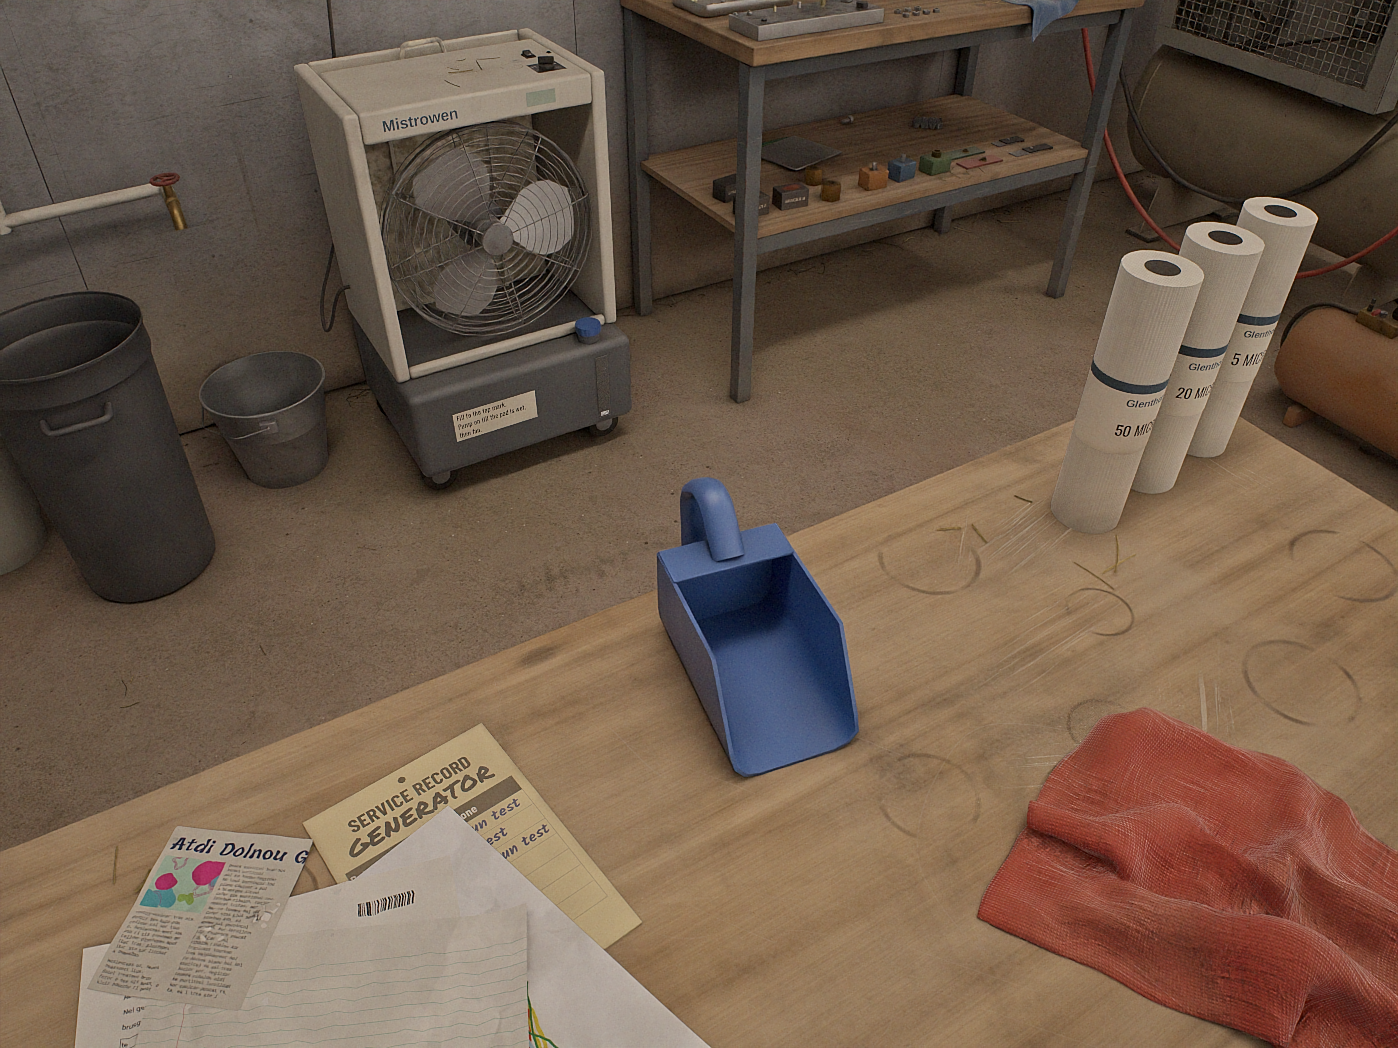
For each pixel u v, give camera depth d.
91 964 0.595
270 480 2.301
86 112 1.973
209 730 1.792
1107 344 0.809
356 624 1.997
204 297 2.311
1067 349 2.828
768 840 0.671
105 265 2.157
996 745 0.732
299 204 2.305
